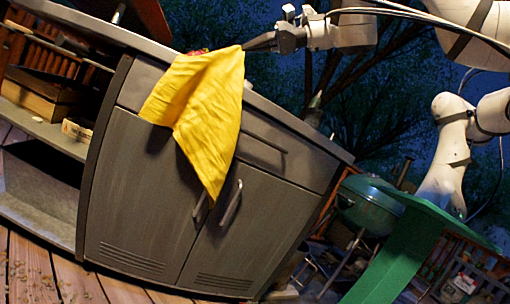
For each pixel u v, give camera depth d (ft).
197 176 1.570
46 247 1.431
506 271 2.907
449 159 1.166
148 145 1.391
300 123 1.646
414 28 8.077
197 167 1.332
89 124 1.714
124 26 1.808
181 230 1.656
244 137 1.595
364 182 3.423
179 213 1.609
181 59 1.210
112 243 1.490
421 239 1.198
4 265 0.877
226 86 1.372
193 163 1.341
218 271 1.906
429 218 1.185
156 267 1.688
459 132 1.109
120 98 1.231
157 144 1.410
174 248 1.686
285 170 1.786
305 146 1.780
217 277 1.929
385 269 1.325
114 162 1.337
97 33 1.015
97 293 1.439
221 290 2.008
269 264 2.080
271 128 1.640
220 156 1.345
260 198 1.791
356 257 4.431
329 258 3.885
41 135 1.080
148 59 1.218
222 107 1.362
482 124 0.869
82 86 2.180
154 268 1.683
